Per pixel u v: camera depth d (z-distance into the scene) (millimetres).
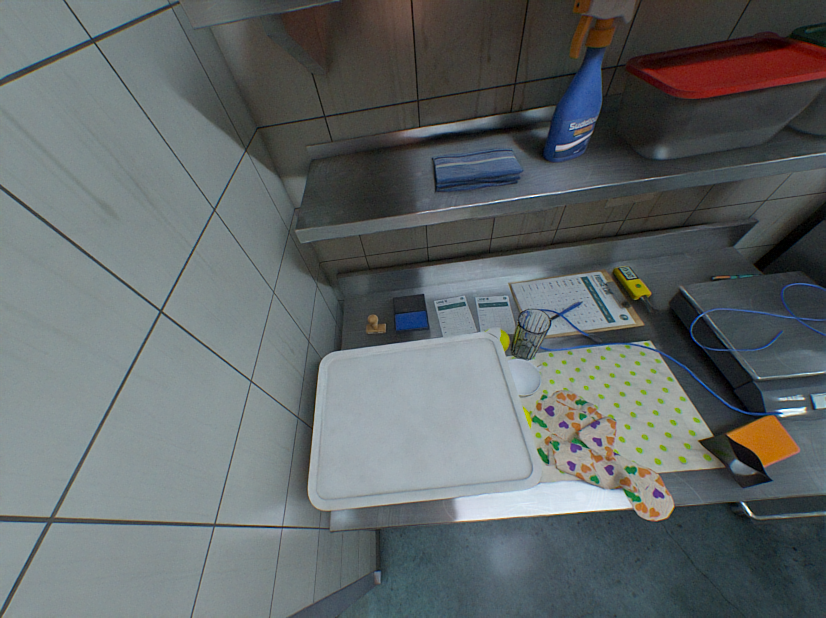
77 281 264
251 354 516
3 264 217
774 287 774
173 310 363
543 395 770
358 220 535
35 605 212
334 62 563
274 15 340
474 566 1232
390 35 538
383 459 548
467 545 1275
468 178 528
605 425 695
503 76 597
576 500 635
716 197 856
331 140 673
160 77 389
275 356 599
